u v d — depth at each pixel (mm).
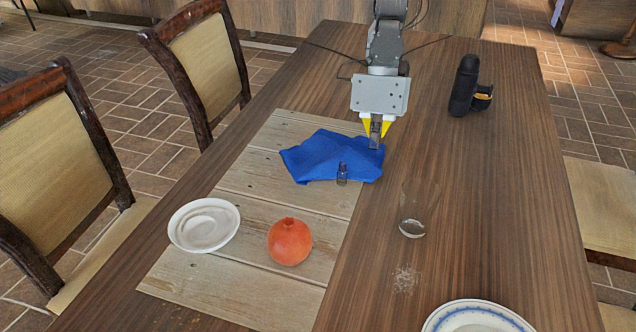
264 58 3175
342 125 1080
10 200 880
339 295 681
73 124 1032
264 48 3319
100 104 2618
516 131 1066
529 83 1278
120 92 2741
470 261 738
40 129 945
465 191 883
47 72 975
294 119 1101
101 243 1127
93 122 1084
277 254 688
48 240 967
